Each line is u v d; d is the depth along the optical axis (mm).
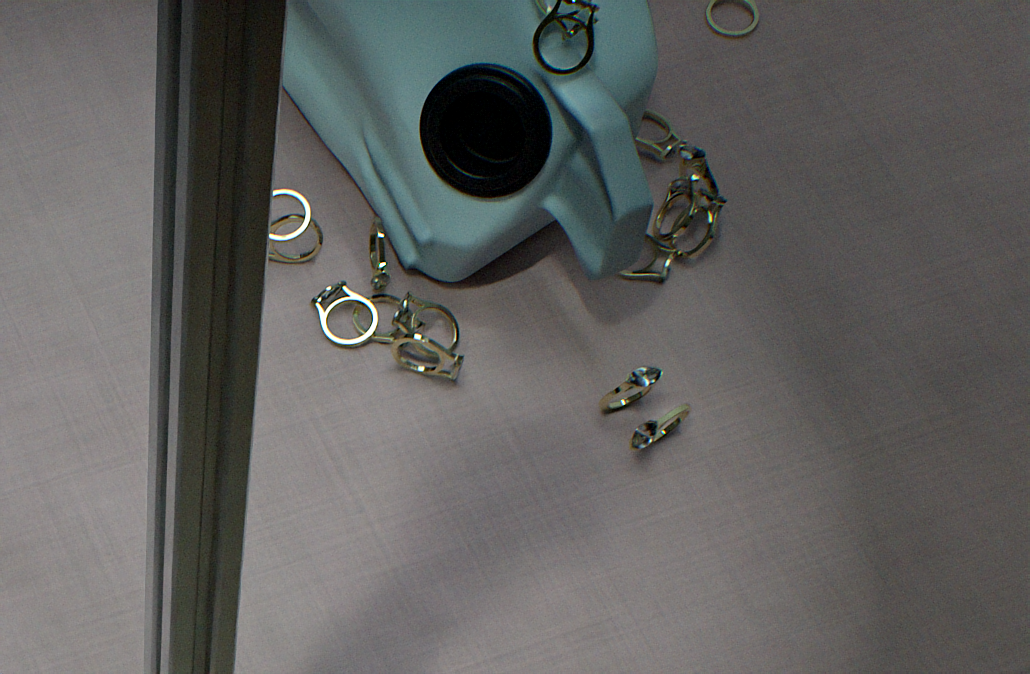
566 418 931
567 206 917
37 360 941
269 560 899
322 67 973
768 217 980
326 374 940
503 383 939
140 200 980
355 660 879
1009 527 910
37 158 990
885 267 968
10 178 984
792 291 962
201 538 661
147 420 928
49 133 996
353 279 962
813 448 926
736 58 1020
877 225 978
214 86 511
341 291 956
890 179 990
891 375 943
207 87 510
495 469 920
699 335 951
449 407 933
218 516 649
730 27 1028
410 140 915
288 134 997
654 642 884
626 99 905
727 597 894
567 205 917
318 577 896
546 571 898
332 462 920
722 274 965
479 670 878
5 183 983
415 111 909
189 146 524
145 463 919
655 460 922
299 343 947
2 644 881
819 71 1017
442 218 924
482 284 962
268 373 940
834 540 906
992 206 984
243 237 555
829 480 919
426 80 902
